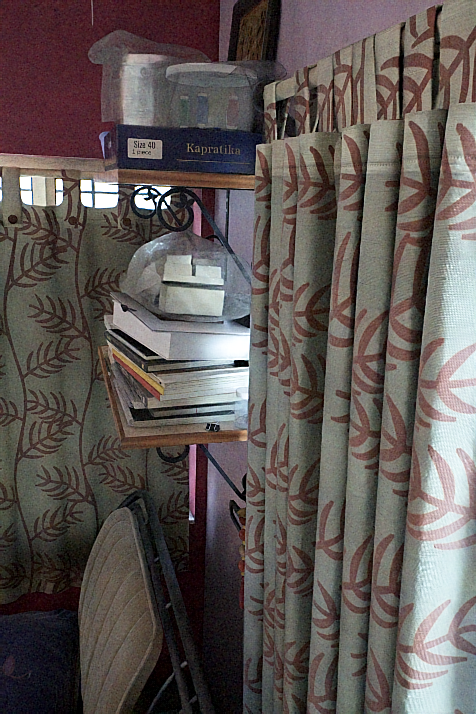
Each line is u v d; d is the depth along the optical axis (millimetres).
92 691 1381
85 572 1773
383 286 583
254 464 1058
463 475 516
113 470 1909
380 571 612
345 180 628
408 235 521
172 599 1351
